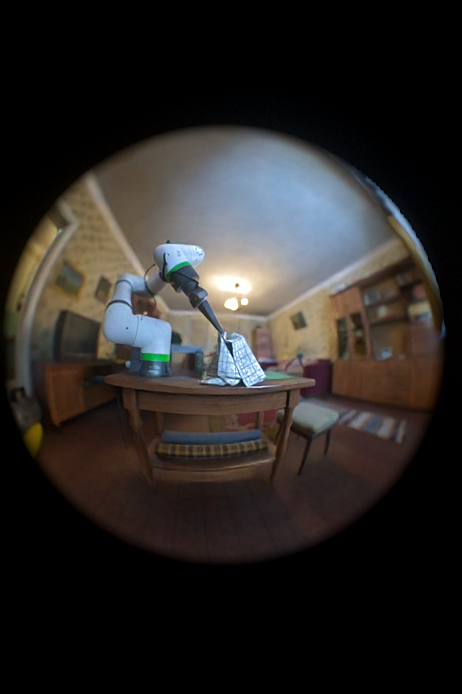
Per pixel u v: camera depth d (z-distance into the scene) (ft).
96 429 2.009
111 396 3.719
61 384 1.419
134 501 0.631
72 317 1.836
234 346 1.306
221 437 1.973
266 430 3.490
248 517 0.675
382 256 2.160
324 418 1.724
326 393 6.630
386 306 2.887
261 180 1.843
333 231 3.096
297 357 10.277
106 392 3.437
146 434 2.748
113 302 1.167
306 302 10.164
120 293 1.351
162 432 2.058
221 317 17.618
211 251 6.333
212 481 1.512
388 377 2.368
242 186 2.245
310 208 2.471
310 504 0.611
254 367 1.351
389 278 2.238
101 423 2.395
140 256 5.917
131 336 1.252
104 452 1.397
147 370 1.417
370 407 2.896
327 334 7.861
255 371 1.336
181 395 1.346
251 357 1.388
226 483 1.470
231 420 4.357
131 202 2.158
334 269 5.781
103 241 2.860
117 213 2.381
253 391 1.260
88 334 2.585
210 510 0.831
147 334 1.394
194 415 4.658
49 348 1.515
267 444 1.712
